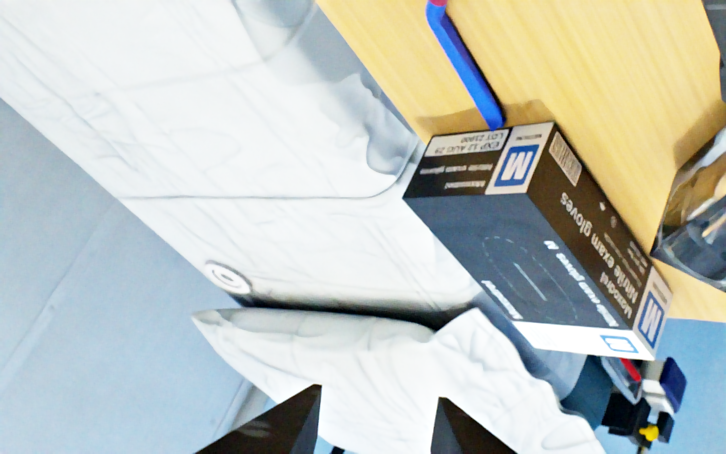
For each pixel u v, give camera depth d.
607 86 0.606
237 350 1.605
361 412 1.453
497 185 0.657
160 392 2.228
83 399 2.070
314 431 0.139
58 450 2.025
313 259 1.361
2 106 1.918
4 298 1.926
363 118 1.046
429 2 0.595
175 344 2.259
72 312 2.045
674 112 0.598
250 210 1.305
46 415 2.002
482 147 0.697
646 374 1.555
